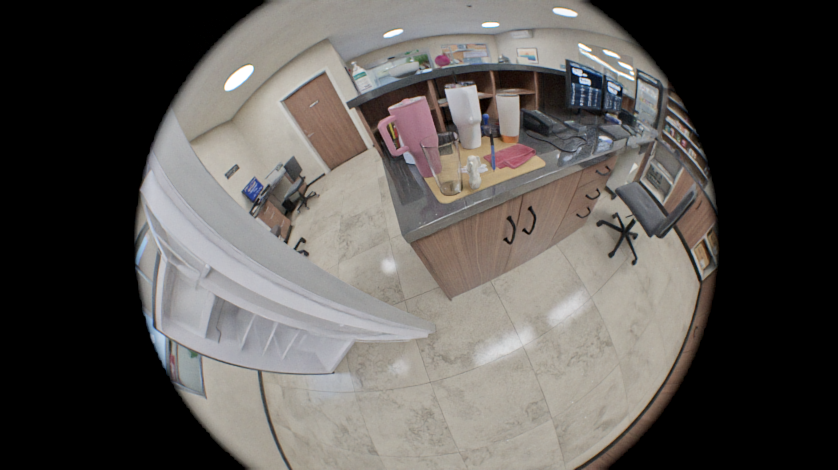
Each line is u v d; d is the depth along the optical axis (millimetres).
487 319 924
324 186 2813
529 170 406
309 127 2346
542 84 637
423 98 306
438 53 3345
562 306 795
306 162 2799
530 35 1554
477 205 404
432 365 851
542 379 598
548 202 514
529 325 817
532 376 634
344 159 3220
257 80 809
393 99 643
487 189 413
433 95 540
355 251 1554
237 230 117
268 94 1288
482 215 456
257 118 1508
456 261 617
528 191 418
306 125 2283
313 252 1771
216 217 85
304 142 2449
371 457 439
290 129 2106
